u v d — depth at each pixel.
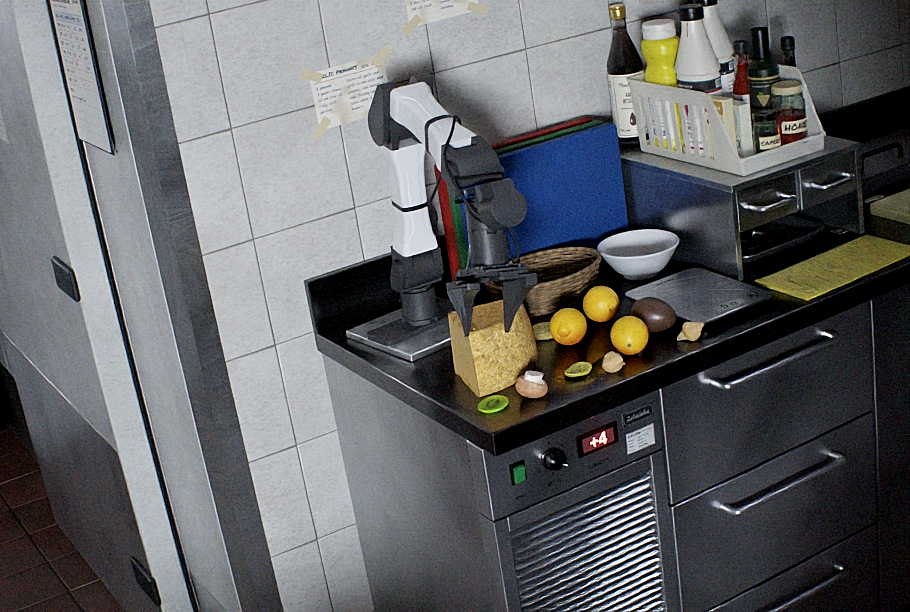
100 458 3.260
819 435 2.645
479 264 2.235
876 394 2.690
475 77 2.767
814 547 2.703
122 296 2.971
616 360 2.327
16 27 2.759
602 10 2.875
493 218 2.169
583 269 2.609
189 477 2.949
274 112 2.579
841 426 2.664
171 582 3.206
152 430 3.095
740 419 2.522
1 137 3.173
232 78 2.524
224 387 2.654
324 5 2.578
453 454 2.354
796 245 2.756
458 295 2.268
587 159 2.772
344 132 2.657
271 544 2.781
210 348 2.622
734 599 2.626
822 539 2.709
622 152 2.859
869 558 2.796
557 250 2.733
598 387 2.300
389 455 2.591
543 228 2.759
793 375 2.564
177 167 2.511
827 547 2.731
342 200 2.688
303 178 2.638
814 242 2.757
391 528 2.693
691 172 2.669
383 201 2.731
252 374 2.678
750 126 2.656
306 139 2.623
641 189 2.802
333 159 2.659
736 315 2.484
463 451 2.318
